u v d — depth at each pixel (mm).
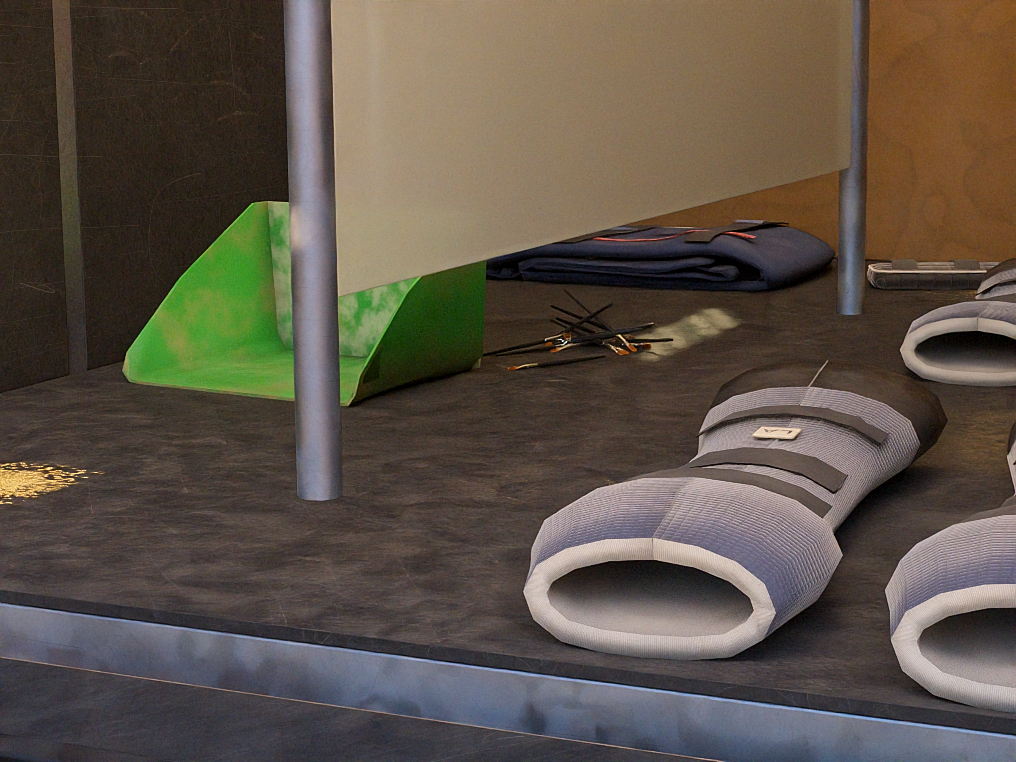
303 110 1700
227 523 1974
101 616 1710
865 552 1841
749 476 1719
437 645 1579
